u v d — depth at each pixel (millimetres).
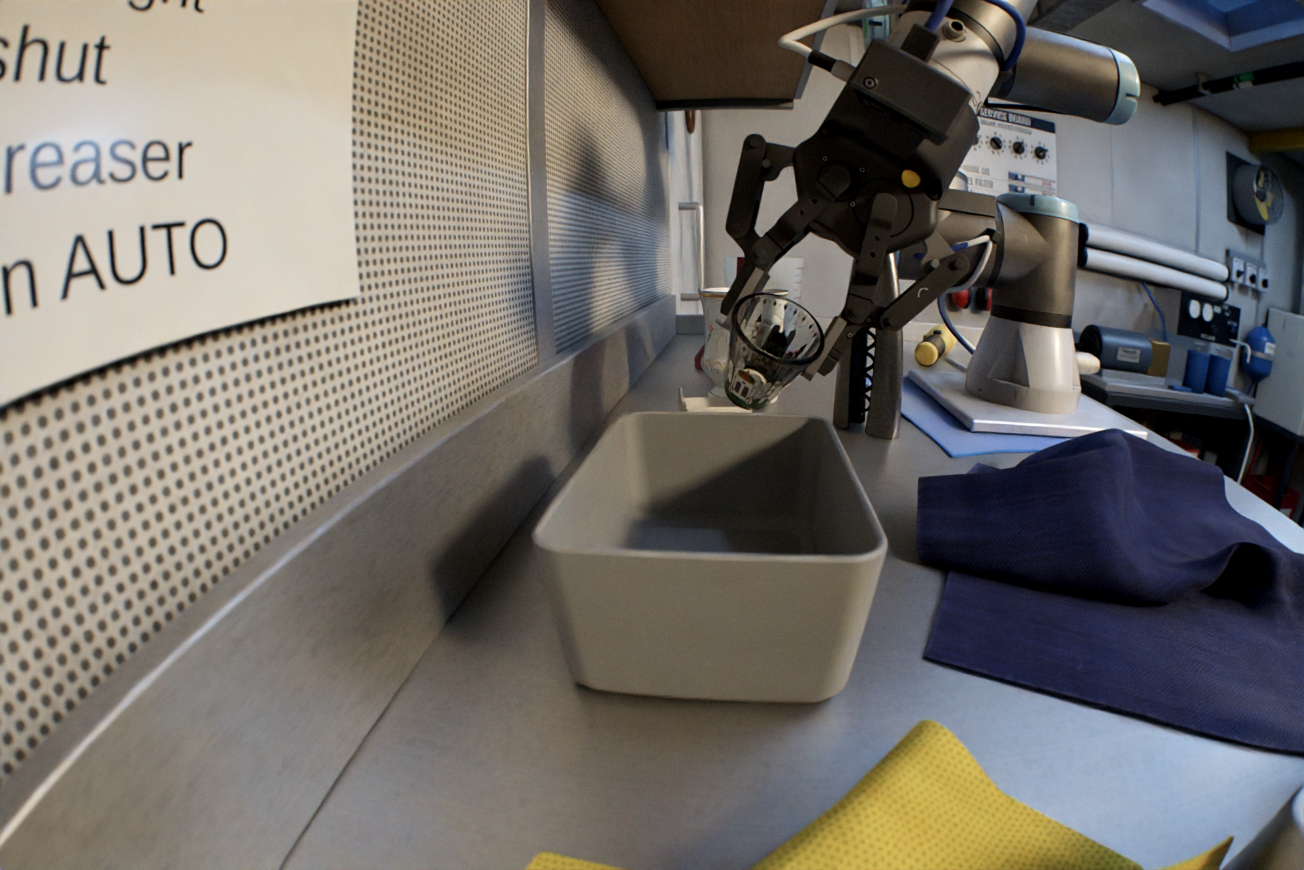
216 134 80
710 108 722
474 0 187
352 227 143
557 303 366
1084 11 817
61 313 51
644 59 532
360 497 148
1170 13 688
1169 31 775
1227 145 1178
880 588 216
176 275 80
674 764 139
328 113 118
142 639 76
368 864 98
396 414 188
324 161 122
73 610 58
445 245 212
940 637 180
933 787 110
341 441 156
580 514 187
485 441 235
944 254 239
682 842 114
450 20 173
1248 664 123
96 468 66
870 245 237
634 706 161
